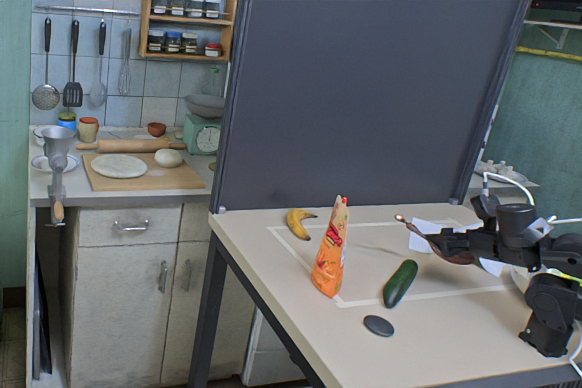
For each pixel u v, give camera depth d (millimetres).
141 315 1532
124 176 1412
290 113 1229
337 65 1216
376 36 1217
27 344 1487
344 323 877
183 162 1601
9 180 1880
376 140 1326
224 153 1201
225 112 1173
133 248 1441
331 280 942
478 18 1276
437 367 791
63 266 1834
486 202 927
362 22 1193
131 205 1390
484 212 920
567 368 821
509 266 1134
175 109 1942
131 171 1442
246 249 1096
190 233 1474
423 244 1198
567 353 854
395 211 1377
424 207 1424
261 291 984
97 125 1741
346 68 1226
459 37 1281
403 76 1278
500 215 868
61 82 1793
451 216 1380
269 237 1160
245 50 1140
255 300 1029
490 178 1776
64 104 1762
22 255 2002
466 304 969
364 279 1023
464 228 1144
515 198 1783
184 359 1640
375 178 1371
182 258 1497
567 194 2071
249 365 1705
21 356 1816
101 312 1489
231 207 1280
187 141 1745
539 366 815
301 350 841
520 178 1772
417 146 1370
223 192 1257
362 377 754
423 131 1358
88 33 1757
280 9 1128
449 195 1466
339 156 1313
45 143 1368
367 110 1285
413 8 1217
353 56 1219
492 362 814
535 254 853
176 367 1643
